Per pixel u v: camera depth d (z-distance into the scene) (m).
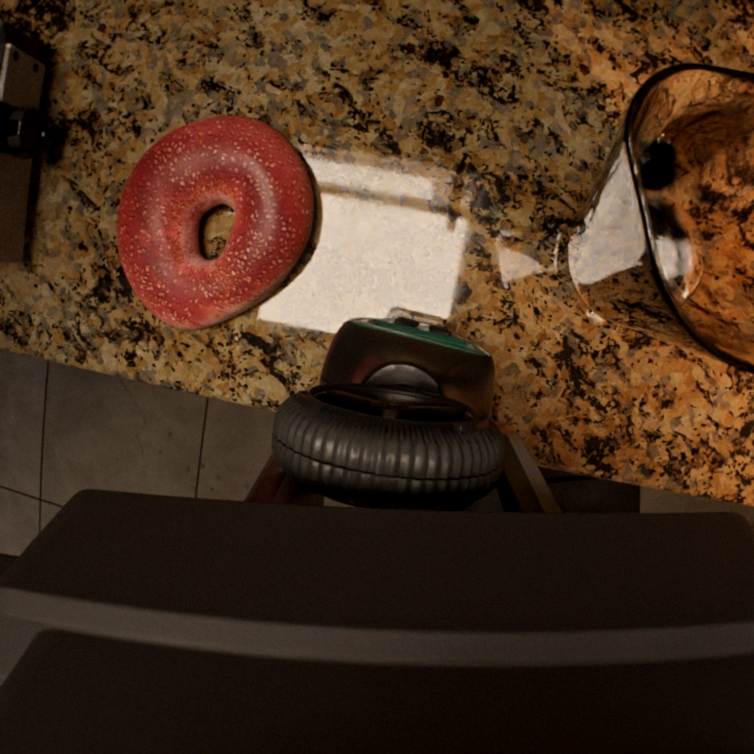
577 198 0.252
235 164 0.237
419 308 0.265
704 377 0.257
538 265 0.258
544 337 0.262
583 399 0.264
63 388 1.272
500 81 0.247
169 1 0.255
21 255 0.270
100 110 0.266
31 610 0.056
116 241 0.274
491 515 0.074
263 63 0.256
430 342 0.166
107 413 1.269
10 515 1.338
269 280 0.252
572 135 0.248
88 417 1.275
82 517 0.070
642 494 1.180
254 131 0.238
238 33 0.255
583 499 1.022
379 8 0.247
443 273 0.262
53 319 0.283
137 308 0.278
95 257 0.277
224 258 0.250
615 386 0.262
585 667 0.053
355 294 0.267
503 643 0.054
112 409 1.266
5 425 1.303
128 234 0.249
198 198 0.247
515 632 0.055
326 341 0.272
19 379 1.281
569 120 0.247
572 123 0.247
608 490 1.015
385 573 0.063
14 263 0.282
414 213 0.260
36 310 0.284
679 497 1.173
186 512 0.073
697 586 0.060
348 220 0.263
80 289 0.280
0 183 0.241
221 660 0.053
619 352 0.259
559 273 0.257
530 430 0.268
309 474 0.098
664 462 0.264
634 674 0.052
